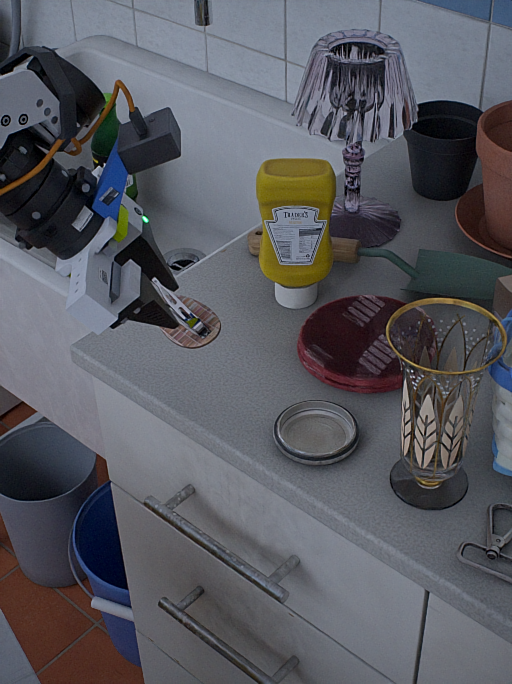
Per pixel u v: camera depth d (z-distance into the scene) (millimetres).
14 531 1768
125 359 953
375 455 851
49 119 735
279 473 838
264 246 967
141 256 853
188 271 1059
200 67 1529
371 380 895
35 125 751
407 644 847
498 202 1033
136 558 1142
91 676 1713
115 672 1718
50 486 1917
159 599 1156
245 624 1037
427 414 745
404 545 777
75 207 765
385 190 1173
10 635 773
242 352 957
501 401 769
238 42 1449
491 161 1002
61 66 749
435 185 1137
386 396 906
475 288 1010
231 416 891
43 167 743
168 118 752
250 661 1073
